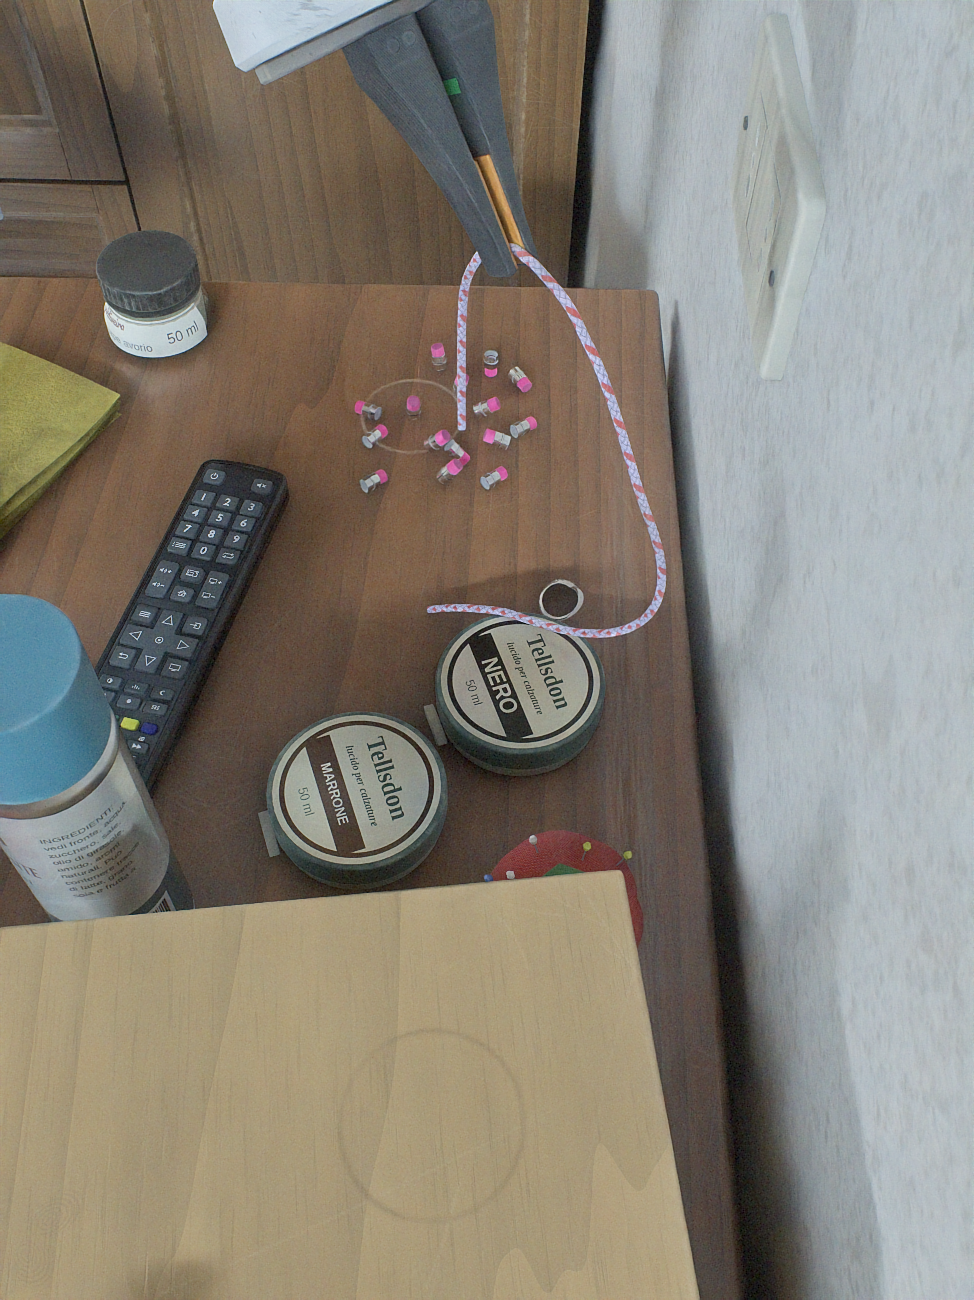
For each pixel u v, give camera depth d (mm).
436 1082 359
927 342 319
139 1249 334
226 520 624
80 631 610
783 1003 457
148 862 459
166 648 581
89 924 384
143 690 568
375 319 737
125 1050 363
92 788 402
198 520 624
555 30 1283
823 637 412
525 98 1344
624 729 582
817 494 423
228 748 574
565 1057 363
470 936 383
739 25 578
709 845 613
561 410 697
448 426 689
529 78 1325
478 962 379
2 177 1434
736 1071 538
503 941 382
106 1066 360
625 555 640
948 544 301
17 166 1422
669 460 677
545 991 374
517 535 646
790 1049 445
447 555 639
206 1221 338
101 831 420
